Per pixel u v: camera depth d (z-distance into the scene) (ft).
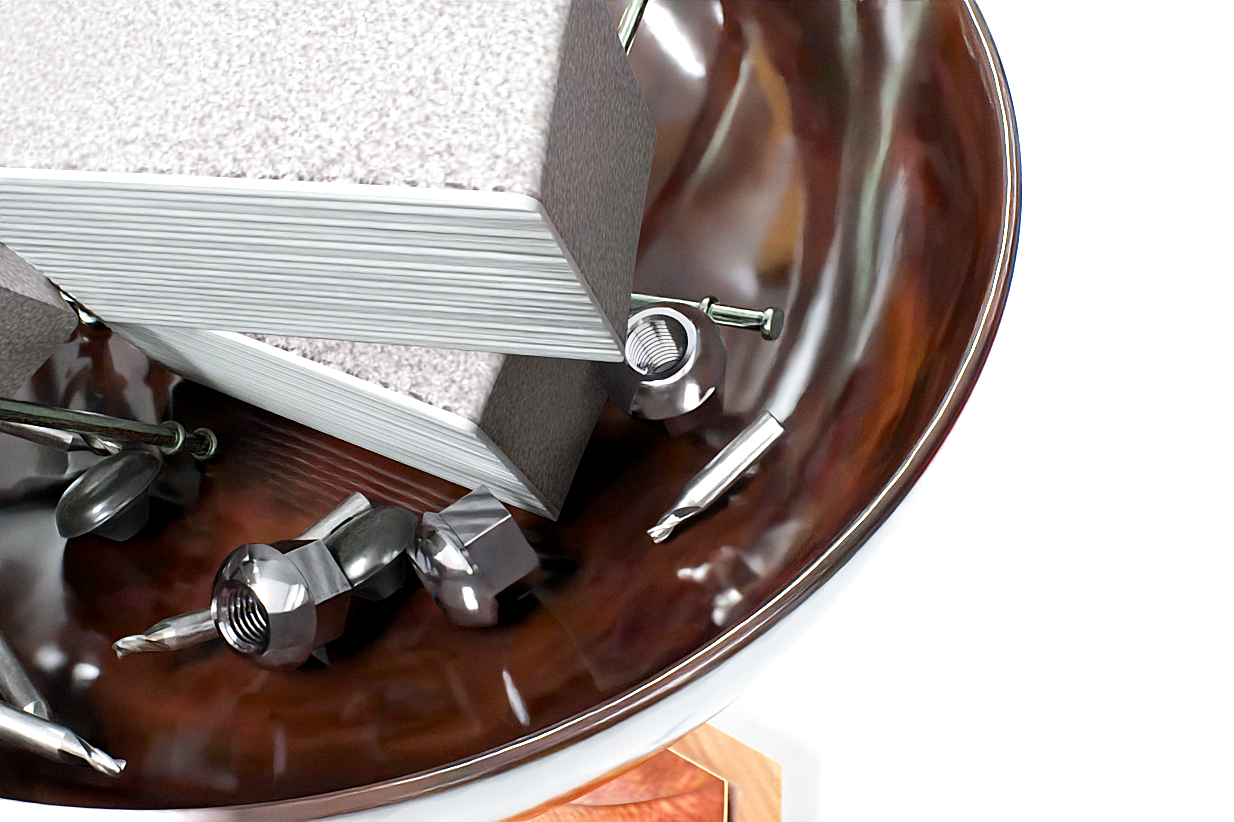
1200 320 2.694
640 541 1.136
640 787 2.073
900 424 1.011
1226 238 2.788
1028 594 2.432
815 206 1.214
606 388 1.115
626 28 1.259
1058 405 2.613
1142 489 2.522
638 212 0.966
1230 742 2.287
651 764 2.117
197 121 0.810
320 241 0.848
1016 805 2.253
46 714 1.001
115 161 0.812
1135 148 2.908
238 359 1.069
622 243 0.936
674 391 1.090
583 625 1.094
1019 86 3.001
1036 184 2.869
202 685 1.095
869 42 1.182
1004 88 1.029
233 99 0.810
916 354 1.049
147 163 0.808
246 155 0.799
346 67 0.804
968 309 0.977
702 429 1.182
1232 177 2.864
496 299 0.891
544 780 0.813
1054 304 2.723
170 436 1.156
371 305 0.928
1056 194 2.855
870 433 1.051
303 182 0.789
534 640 1.097
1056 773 2.276
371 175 0.783
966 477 2.547
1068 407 2.610
